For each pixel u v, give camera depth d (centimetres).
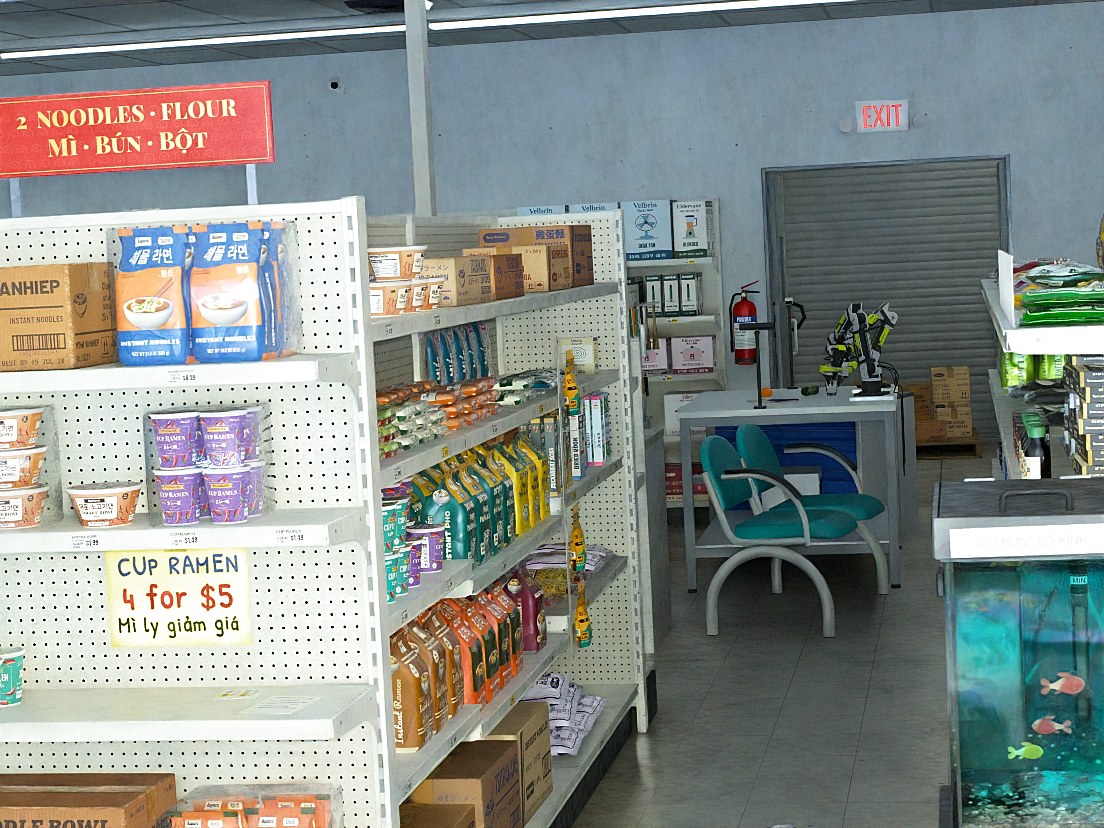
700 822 656.0
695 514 1337.5
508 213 1376.5
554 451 655.0
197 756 445.3
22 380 414.6
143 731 411.9
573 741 669.6
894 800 670.0
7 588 449.8
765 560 1176.9
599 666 783.0
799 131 1345.9
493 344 768.1
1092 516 330.9
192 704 424.3
